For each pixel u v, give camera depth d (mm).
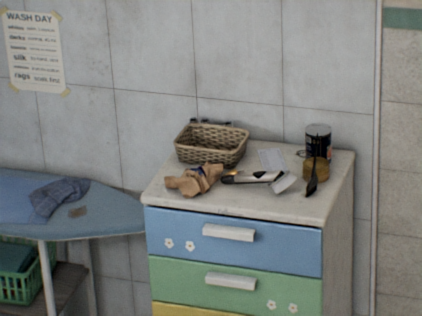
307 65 3890
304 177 3811
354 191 4063
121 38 4057
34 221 4114
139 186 4331
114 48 4085
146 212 3798
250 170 3889
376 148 3959
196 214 3745
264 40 3894
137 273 4530
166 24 3978
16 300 4321
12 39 4194
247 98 4018
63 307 4326
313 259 3686
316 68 3885
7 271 4326
